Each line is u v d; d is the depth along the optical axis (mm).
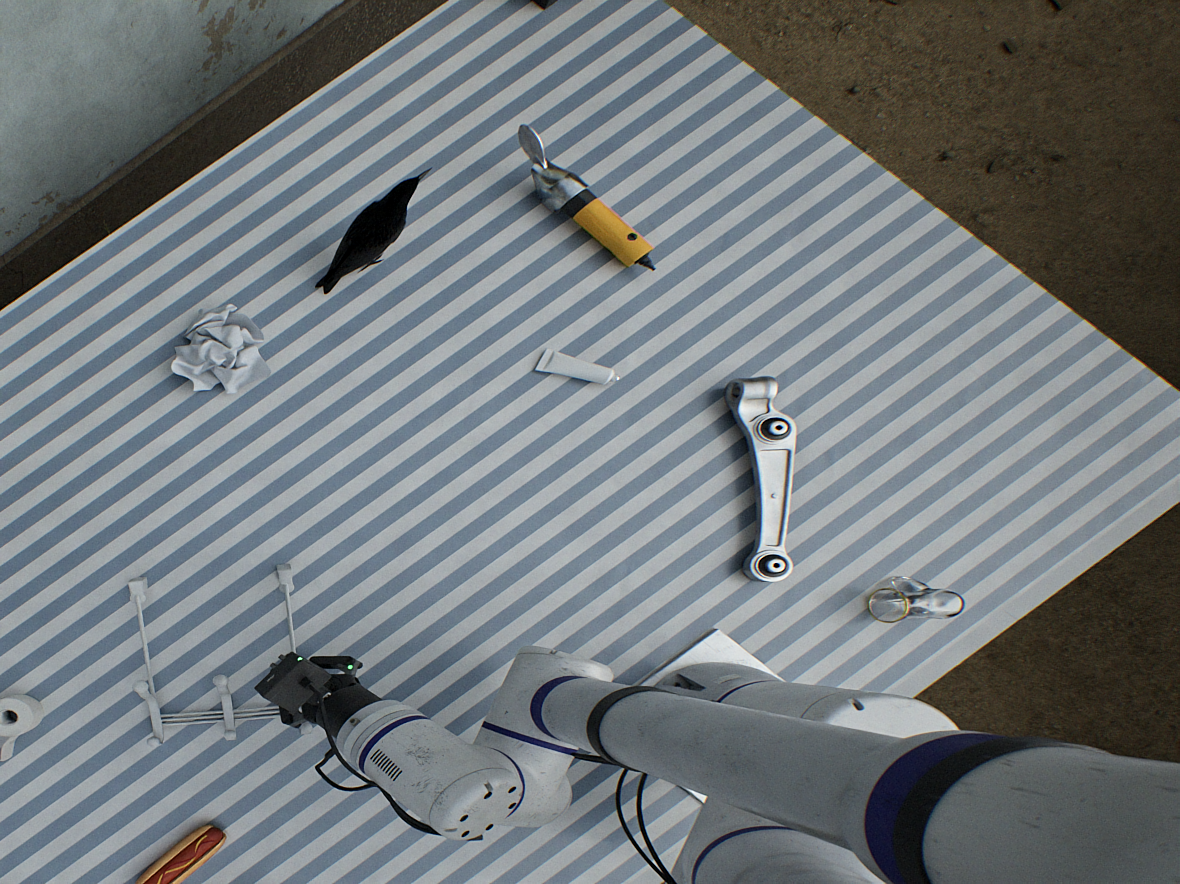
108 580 1057
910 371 1069
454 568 1057
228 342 1019
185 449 1065
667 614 1053
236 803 1042
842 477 1062
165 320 1074
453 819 697
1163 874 264
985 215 1820
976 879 324
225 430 1066
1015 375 1068
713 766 508
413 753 744
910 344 1071
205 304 1075
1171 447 1063
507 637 1052
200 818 1041
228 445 1065
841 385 1068
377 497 1062
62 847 1039
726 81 1089
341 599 1055
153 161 1503
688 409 1067
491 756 763
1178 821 272
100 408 1068
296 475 1063
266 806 1042
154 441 1066
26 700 1012
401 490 1062
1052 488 1061
